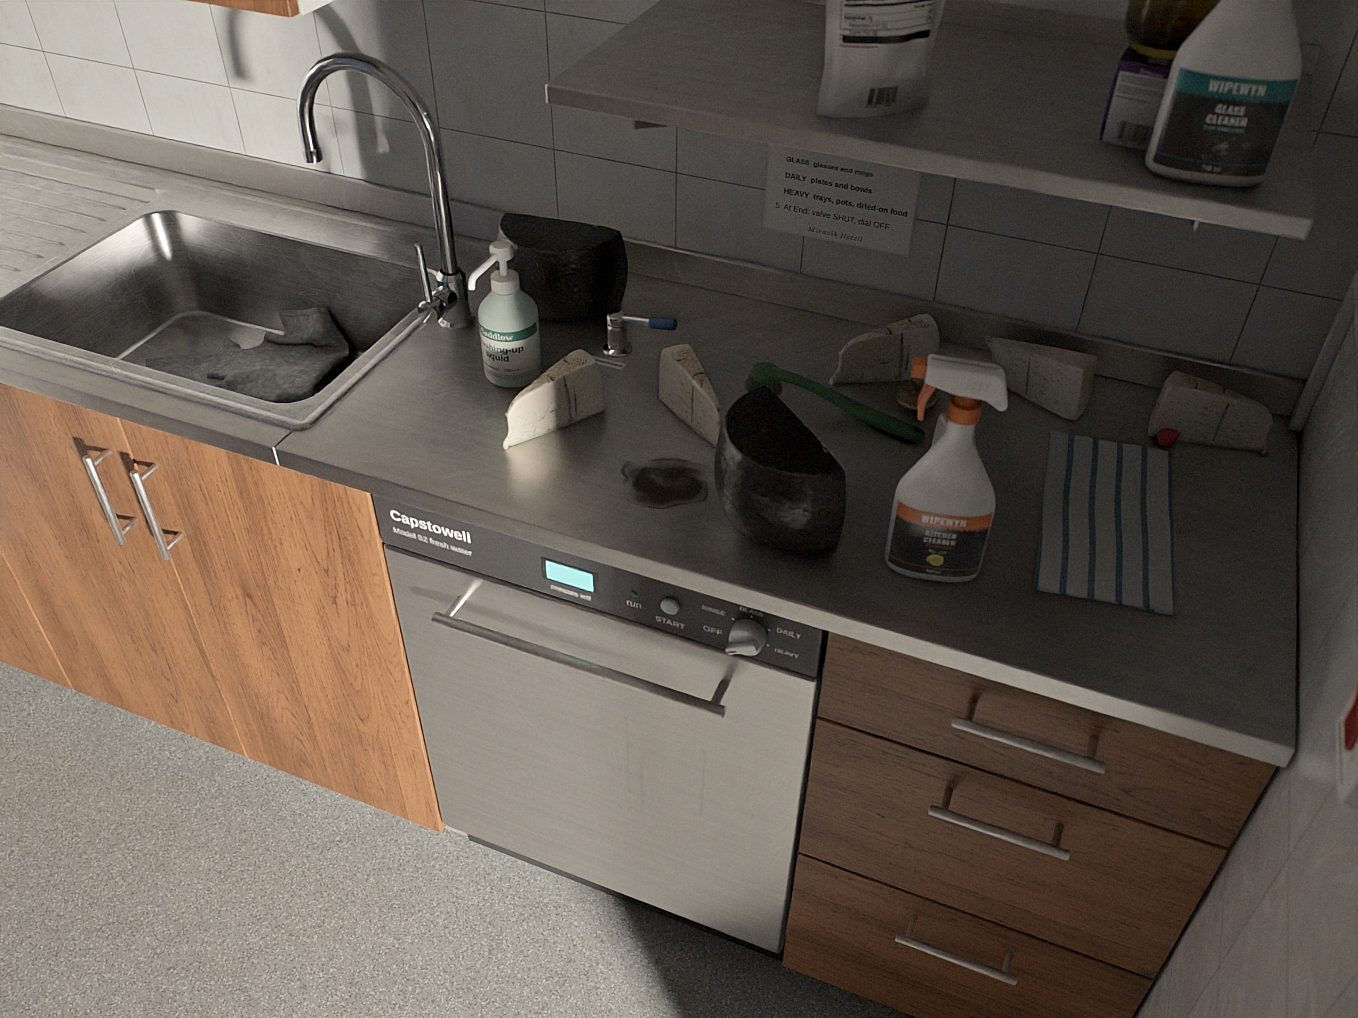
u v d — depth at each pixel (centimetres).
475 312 168.6
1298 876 100.5
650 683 139.1
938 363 111.7
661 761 155.6
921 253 159.1
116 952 187.6
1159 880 131.7
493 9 161.5
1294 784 109.2
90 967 185.6
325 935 190.4
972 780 133.6
